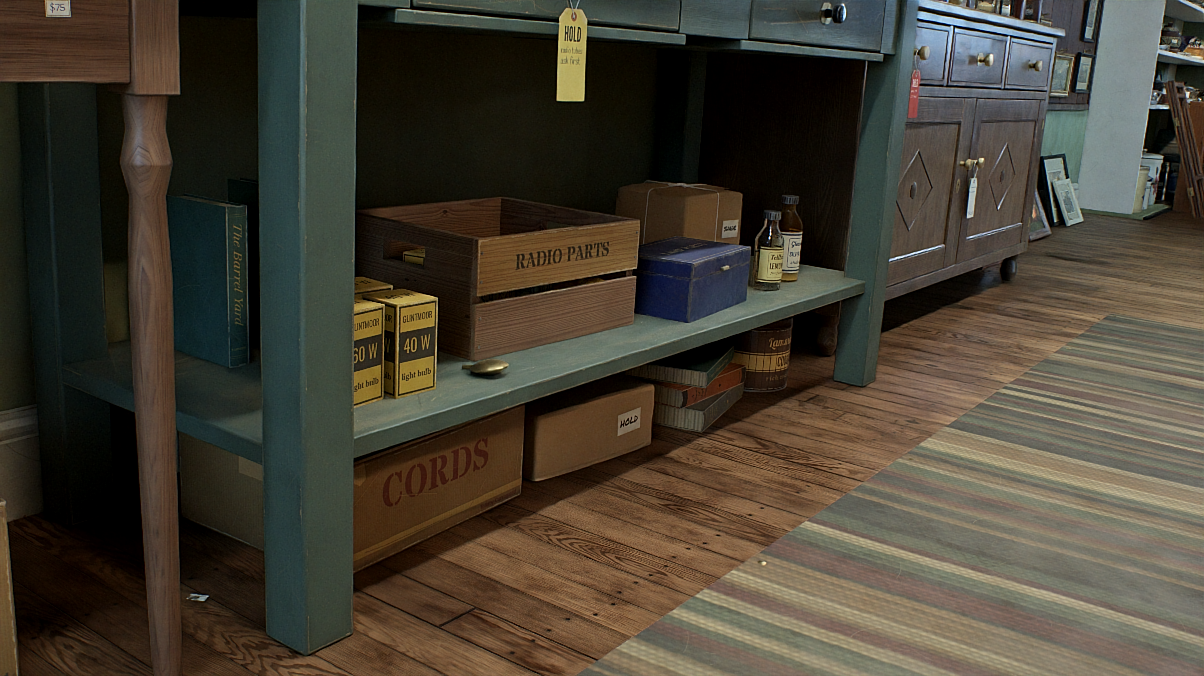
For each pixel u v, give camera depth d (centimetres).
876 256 229.4
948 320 306.0
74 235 140.6
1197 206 590.3
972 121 303.5
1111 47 567.2
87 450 147.7
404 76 192.7
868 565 150.1
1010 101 327.3
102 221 152.9
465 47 203.3
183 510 152.6
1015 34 320.1
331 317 114.3
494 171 216.0
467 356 156.0
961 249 315.3
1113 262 425.2
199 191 164.4
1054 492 180.5
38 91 134.8
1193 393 244.6
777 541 156.2
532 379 148.6
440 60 198.8
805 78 249.4
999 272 387.1
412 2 116.5
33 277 142.7
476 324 154.1
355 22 109.5
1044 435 209.5
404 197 198.2
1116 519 170.5
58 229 138.7
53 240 138.5
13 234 143.2
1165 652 130.5
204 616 127.6
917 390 236.4
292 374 113.7
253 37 166.8
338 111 109.9
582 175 238.8
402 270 162.0
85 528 148.0
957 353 270.0
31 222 140.8
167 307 102.7
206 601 131.1
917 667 124.7
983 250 332.5
